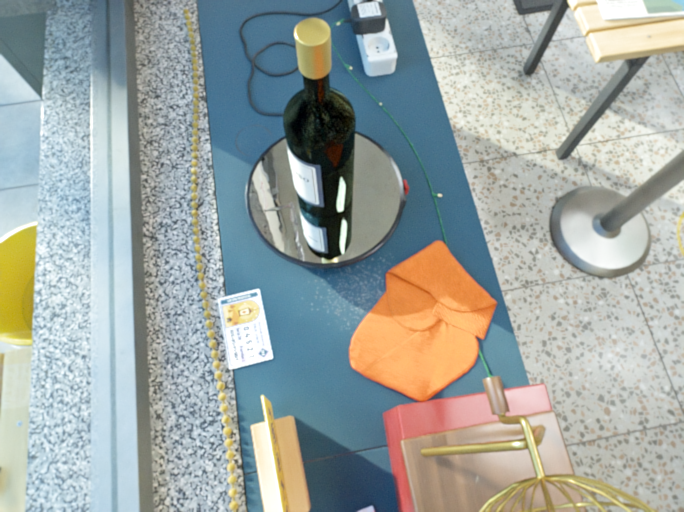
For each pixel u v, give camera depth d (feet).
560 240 4.334
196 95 2.825
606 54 3.289
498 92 4.976
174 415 2.237
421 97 2.874
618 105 4.932
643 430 3.843
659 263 4.344
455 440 1.548
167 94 2.866
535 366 4.009
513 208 4.515
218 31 3.037
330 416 2.242
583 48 5.187
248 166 2.700
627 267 4.234
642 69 5.095
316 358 2.334
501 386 1.337
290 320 2.398
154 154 2.722
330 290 2.453
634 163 4.695
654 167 4.681
